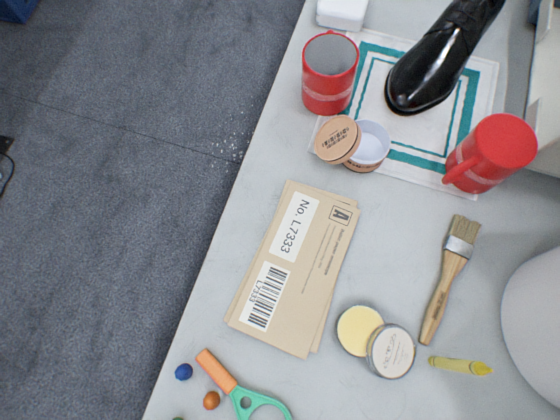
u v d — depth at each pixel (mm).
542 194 568
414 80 576
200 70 1648
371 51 651
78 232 1409
